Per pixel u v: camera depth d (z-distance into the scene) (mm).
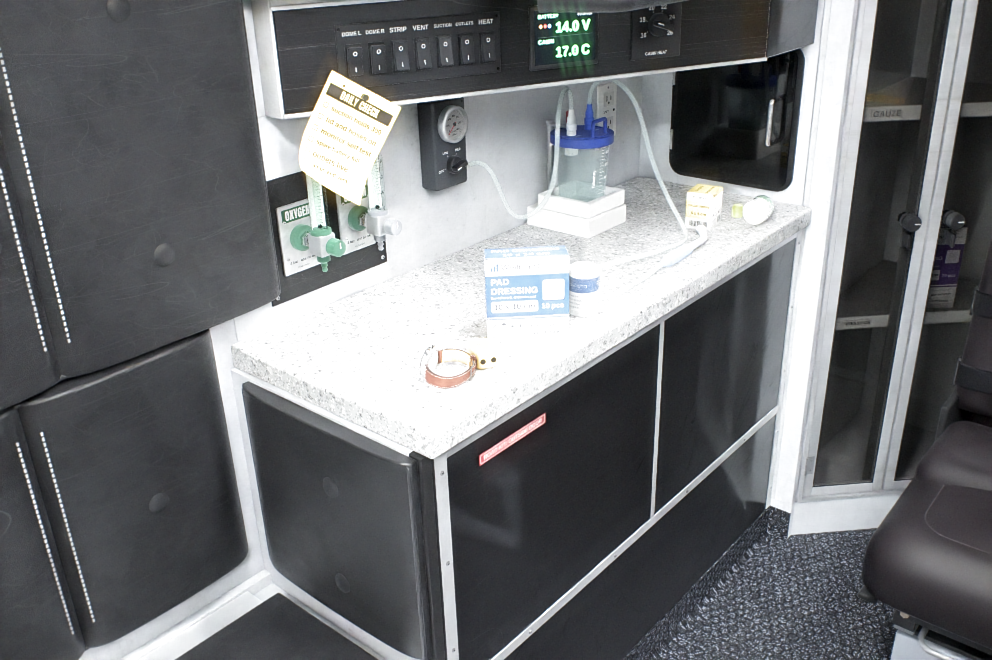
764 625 2028
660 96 2110
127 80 1156
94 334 1214
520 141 1843
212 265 1323
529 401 1350
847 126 1876
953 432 1776
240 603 1534
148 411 1297
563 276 1369
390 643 1352
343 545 1339
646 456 1697
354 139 1404
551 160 1889
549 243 1803
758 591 2128
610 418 1555
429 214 1696
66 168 1129
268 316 1472
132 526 1325
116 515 1301
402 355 1376
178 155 1237
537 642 1561
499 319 1393
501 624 1456
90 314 1203
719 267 1683
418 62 1394
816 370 2111
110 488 1282
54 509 1241
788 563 2213
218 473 1425
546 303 1386
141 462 1309
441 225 1729
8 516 1179
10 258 1108
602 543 1651
